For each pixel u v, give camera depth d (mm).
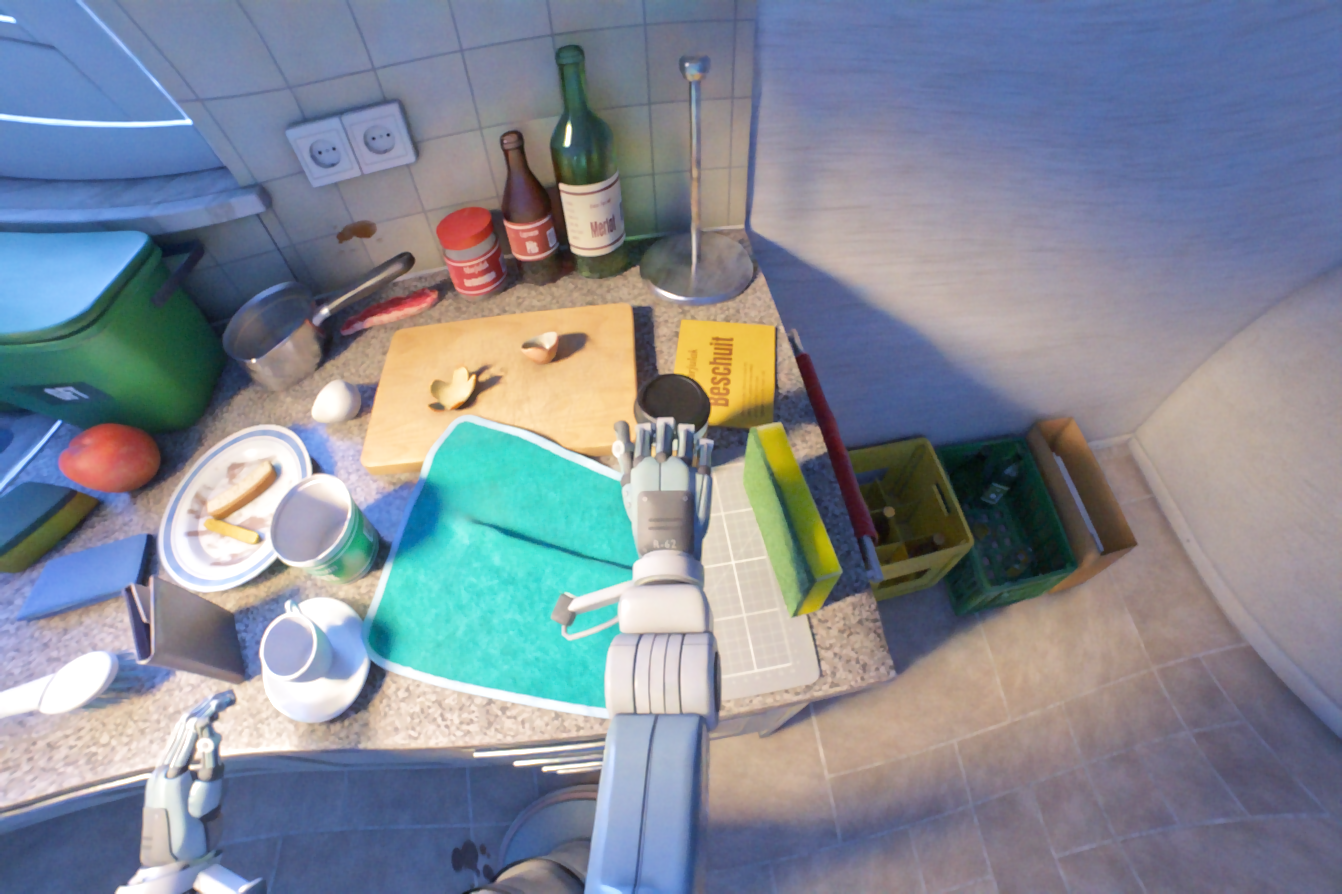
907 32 565
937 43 578
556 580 510
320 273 710
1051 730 1196
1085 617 1348
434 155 613
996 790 1132
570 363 625
